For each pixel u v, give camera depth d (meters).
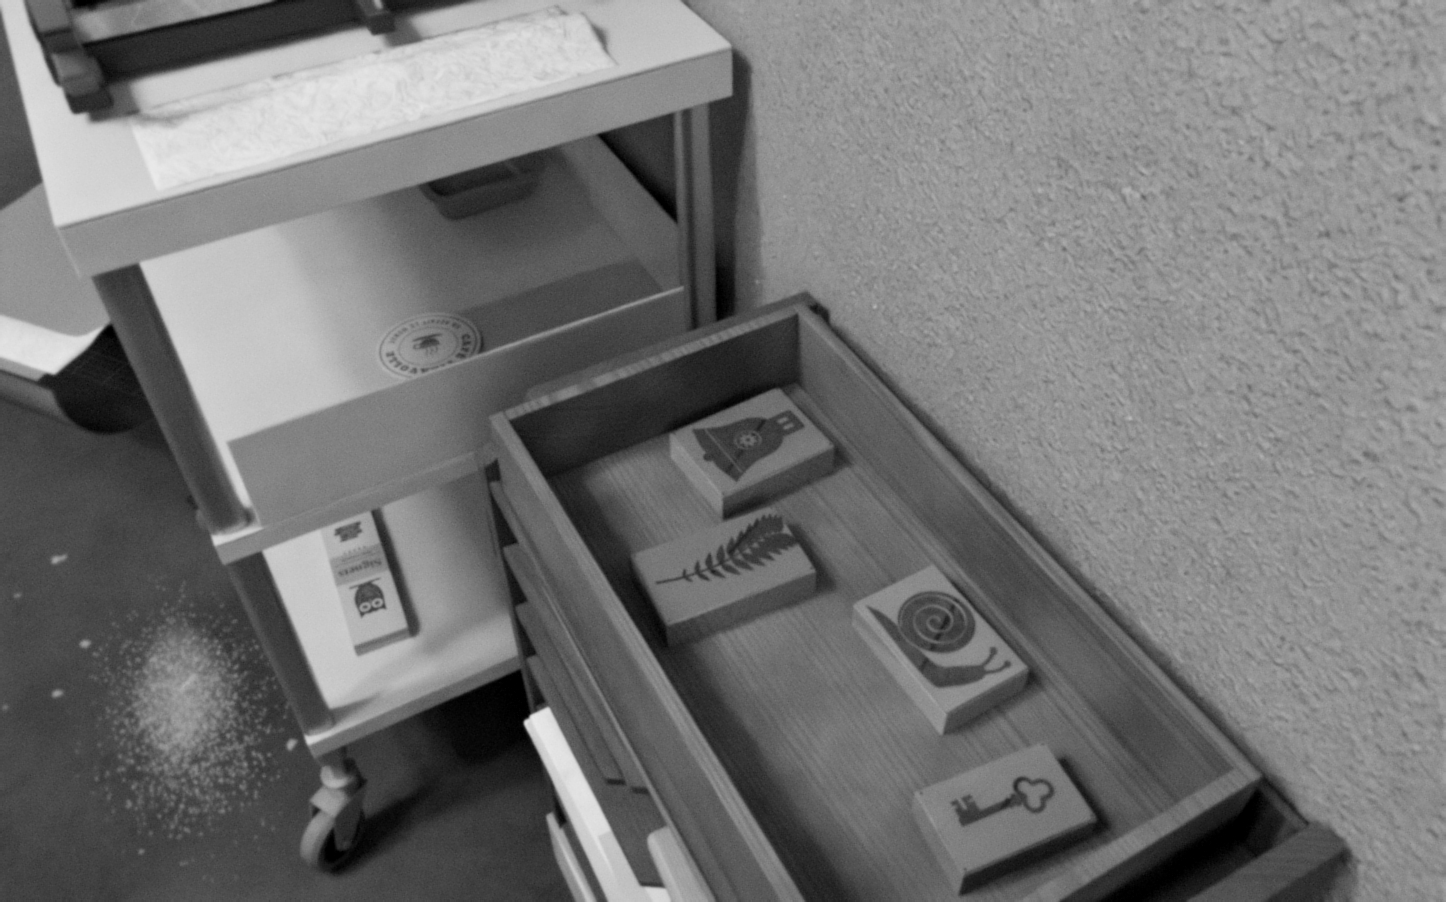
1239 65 0.493
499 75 0.825
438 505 1.343
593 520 0.803
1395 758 0.546
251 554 0.951
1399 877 0.570
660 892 0.894
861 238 0.819
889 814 0.650
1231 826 0.625
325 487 0.945
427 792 1.312
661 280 1.142
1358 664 0.547
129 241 0.735
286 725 1.374
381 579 1.245
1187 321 0.569
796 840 0.640
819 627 0.739
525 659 0.984
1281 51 0.473
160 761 1.343
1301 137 0.478
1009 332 0.702
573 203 1.257
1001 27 0.616
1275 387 0.535
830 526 0.797
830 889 0.620
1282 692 0.598
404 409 0.935
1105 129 0.574
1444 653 0.502
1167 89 0.531
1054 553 0.739
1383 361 0.479
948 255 0.731
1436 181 0.433
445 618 1.232
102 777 1.329
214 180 0.740
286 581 1.268
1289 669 0.588
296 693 1.086
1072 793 0.632
